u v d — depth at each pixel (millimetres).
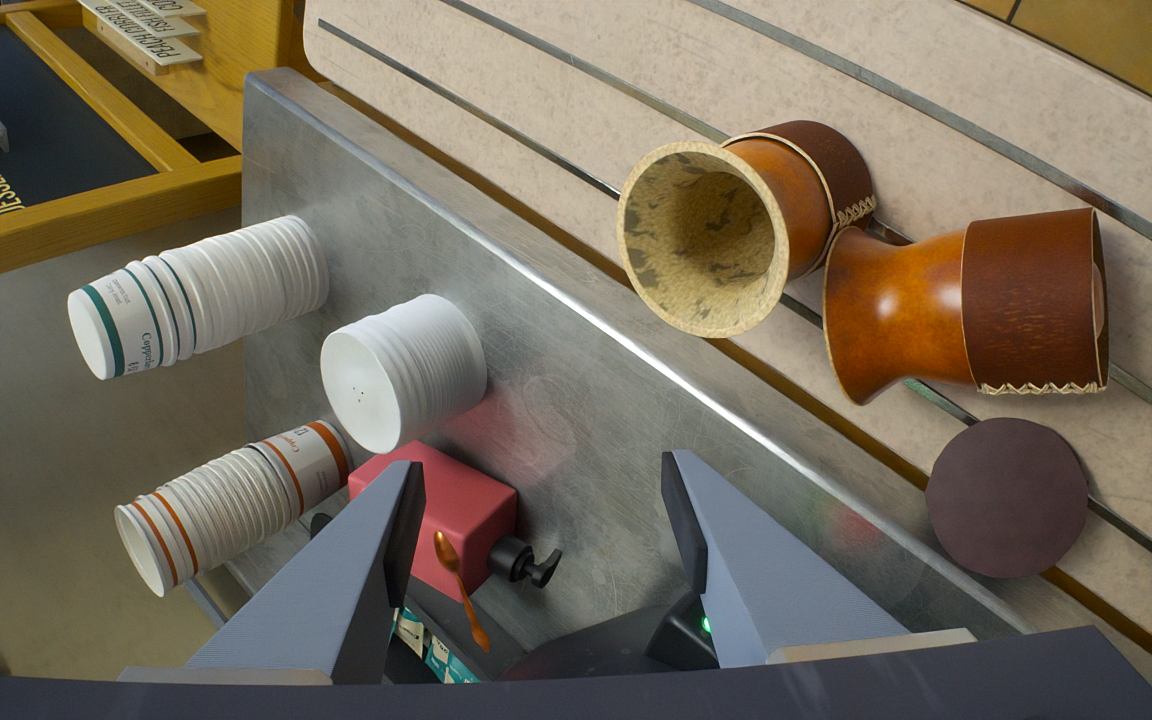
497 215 616
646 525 585
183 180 815
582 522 631
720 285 422
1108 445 411
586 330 552
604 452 585
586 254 648
